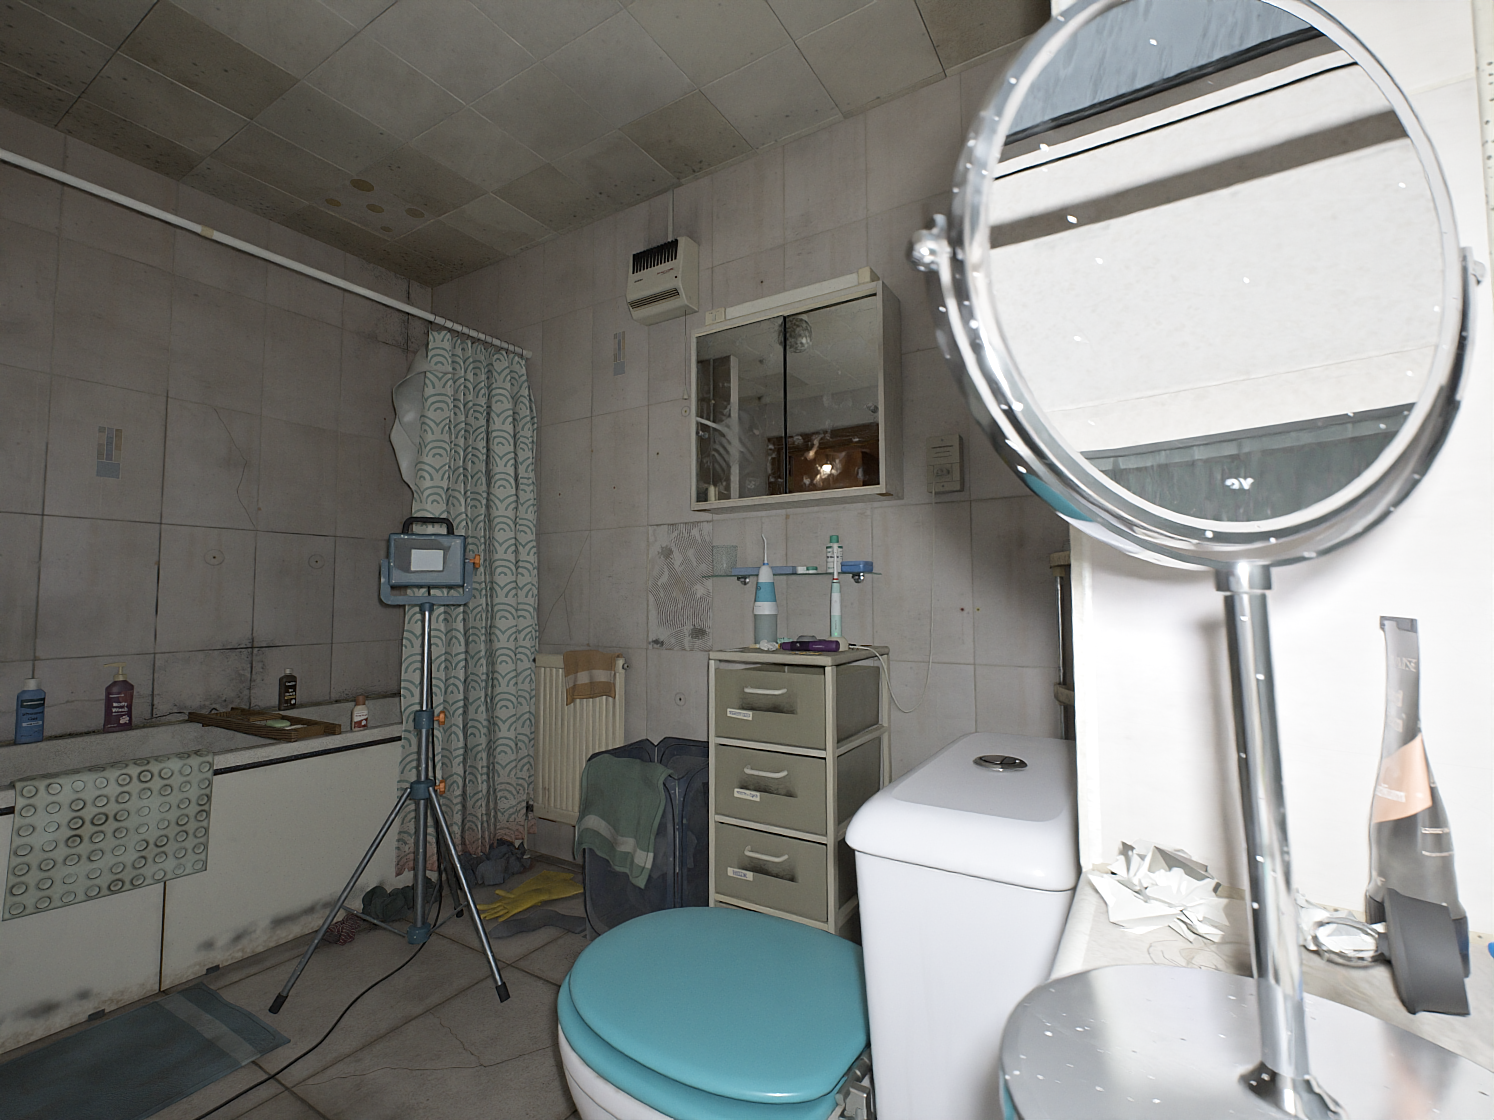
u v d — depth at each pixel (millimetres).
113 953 1558
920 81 1843
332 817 1974
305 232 2586
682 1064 710
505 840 2366
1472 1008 258
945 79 1835
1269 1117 180
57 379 2005
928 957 546
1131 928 317
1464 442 320
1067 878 494
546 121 1991
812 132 2041
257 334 2457
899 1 1594
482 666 2332
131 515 2138
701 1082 692
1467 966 277
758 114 1965
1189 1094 189
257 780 1815
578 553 2485
